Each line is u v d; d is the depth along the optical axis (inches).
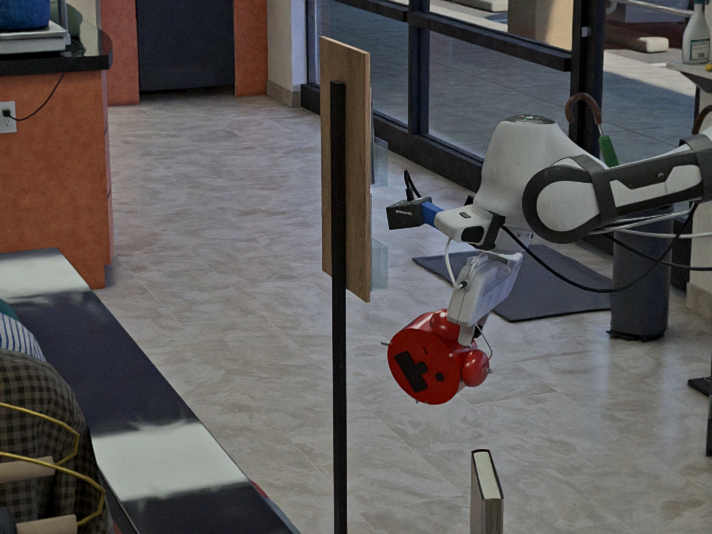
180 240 273.87
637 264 218.34
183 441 64.39
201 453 63.20
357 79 133.29
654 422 193.17
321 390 204.14
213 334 225.69
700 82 224.45
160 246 270.26
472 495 79.19
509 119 84.06
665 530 164.71
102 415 67.15
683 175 78.81
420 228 280.77
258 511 58.03
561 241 80.97
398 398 201.29
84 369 72.58
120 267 258.23
